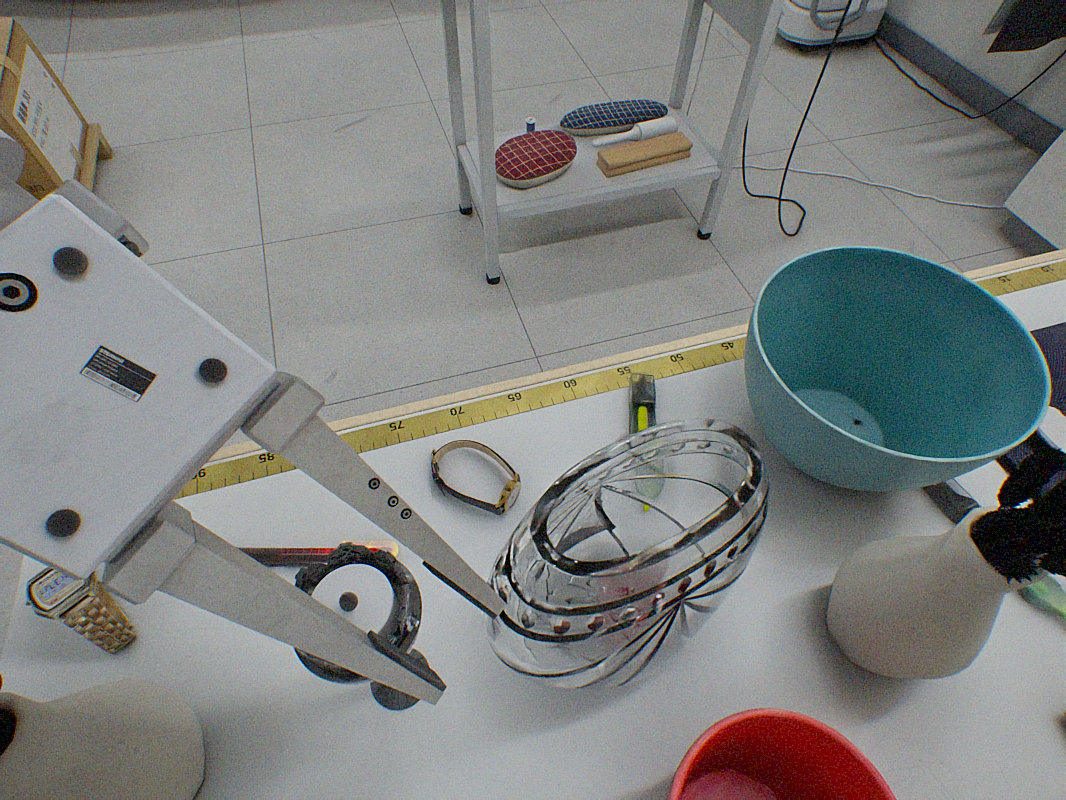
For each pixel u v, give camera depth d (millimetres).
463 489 482
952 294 462
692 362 558
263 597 185
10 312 136
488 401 530
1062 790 378
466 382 1489
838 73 2358
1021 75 2070
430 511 471
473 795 367
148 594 166
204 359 155
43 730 264
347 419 518
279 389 179
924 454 469
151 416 151
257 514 468
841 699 400
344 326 1588
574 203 1556
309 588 295
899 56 2440
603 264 1736
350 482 194
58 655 410
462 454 500
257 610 184
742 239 1801
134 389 148
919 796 371
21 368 138
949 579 321
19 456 139
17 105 1568
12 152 158
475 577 223
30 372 139
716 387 543
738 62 2394
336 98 2208
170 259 1721
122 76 2274
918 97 2265
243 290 1656
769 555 455
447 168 1982
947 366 478
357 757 378
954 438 456
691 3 1570
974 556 301
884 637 356
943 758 382
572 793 369
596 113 1652
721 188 1663
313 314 1610
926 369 491
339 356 1530
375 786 369
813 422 385
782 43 2489
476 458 498
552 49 2434
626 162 1575
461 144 1673
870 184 1955
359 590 288
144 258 1722
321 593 287
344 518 467
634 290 1677
